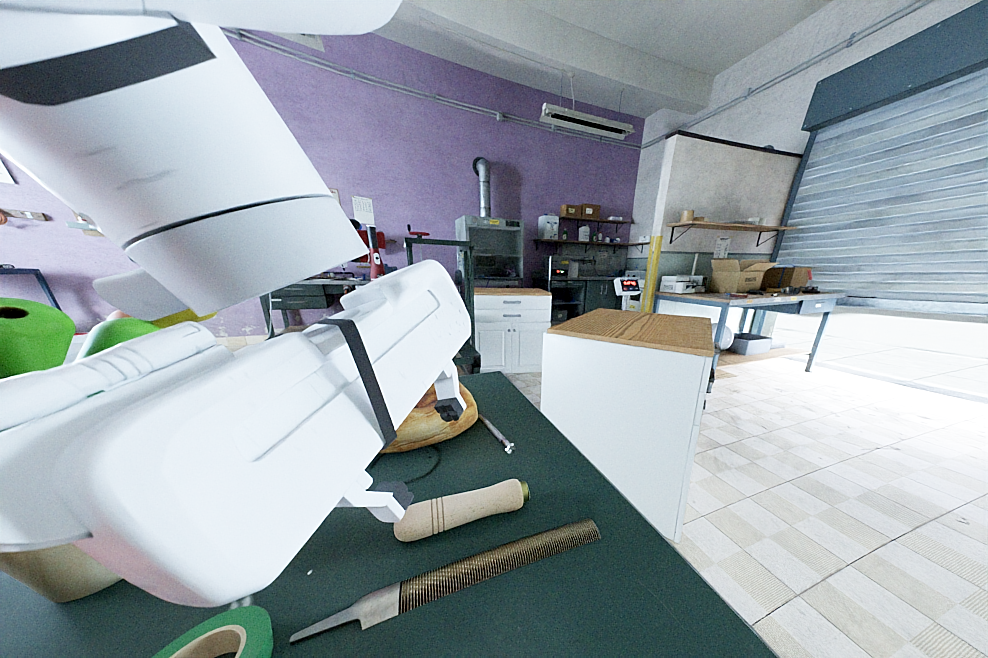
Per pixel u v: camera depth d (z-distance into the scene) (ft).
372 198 12.476
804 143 10.911
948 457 6.146
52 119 0.327
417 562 0.866
